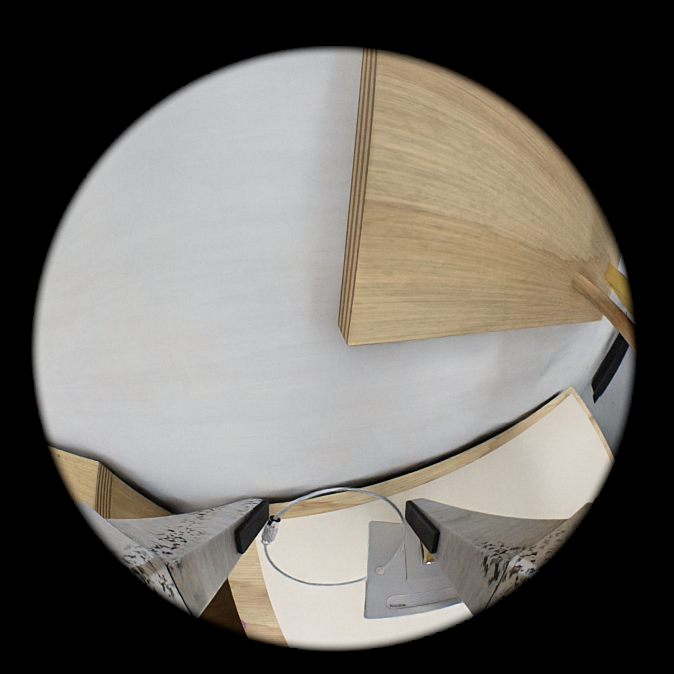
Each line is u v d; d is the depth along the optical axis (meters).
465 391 0.198
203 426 0.139
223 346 0.106
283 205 0.075
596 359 0.588
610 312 0.079
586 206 0.071
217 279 0.086
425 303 0.097
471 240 0.082
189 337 0.098
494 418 0.291
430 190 0.066
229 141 0.053
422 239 0.078
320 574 0.162
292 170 0.067
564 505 0.168
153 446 0.143
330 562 0.174
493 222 0.077
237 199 0.069
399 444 0.230
